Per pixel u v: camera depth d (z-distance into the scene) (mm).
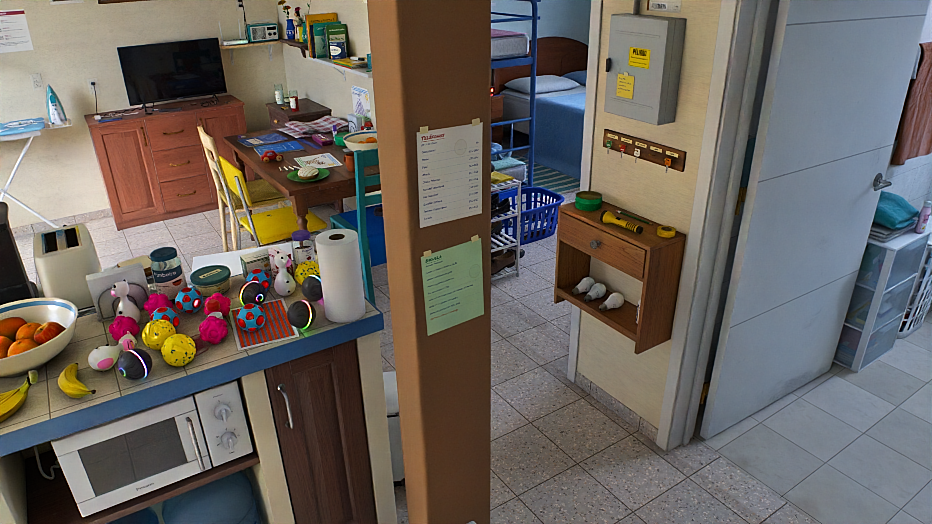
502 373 3043
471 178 1280
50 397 1432
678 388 2408
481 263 1379
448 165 1237
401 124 1155
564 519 2247
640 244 2130
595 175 2495
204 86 4890
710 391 2499
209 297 1716
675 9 1979
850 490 2324
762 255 2273
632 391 2640
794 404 2786
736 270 2250
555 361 3125
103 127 4394
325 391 1793
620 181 2388
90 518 1545
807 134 2138
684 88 2035
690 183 2115
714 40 1896
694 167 2084
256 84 5258
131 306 1690
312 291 1782
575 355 2894
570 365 2947
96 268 1823
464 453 1582
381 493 2061
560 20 6730
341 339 1713
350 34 4066
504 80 6554
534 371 3053
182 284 1812
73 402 1416
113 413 1435
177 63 4722
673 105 2069
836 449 2523
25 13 4207
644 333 2264
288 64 5237
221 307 1715
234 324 1712
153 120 4560
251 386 1646
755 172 2085
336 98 4540
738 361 2474
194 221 4865
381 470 2022
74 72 4502
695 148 2061
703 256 2158
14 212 4610
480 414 1561
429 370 1412
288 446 1789
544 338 3312
